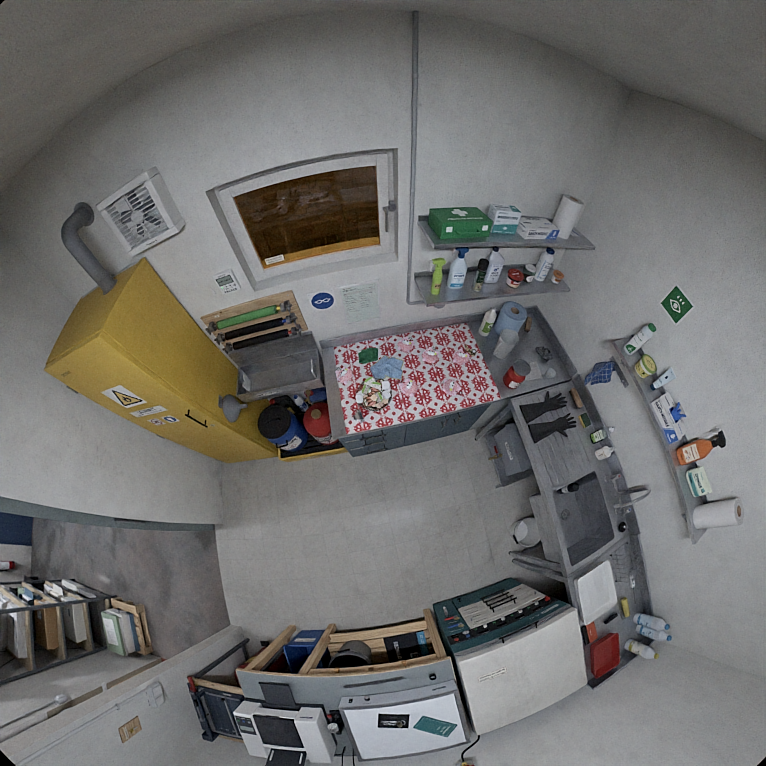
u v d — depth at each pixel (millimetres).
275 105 503
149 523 1154
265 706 561
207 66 294
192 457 1778
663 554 707
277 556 1794
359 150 735
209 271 1013
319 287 1313
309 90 487
